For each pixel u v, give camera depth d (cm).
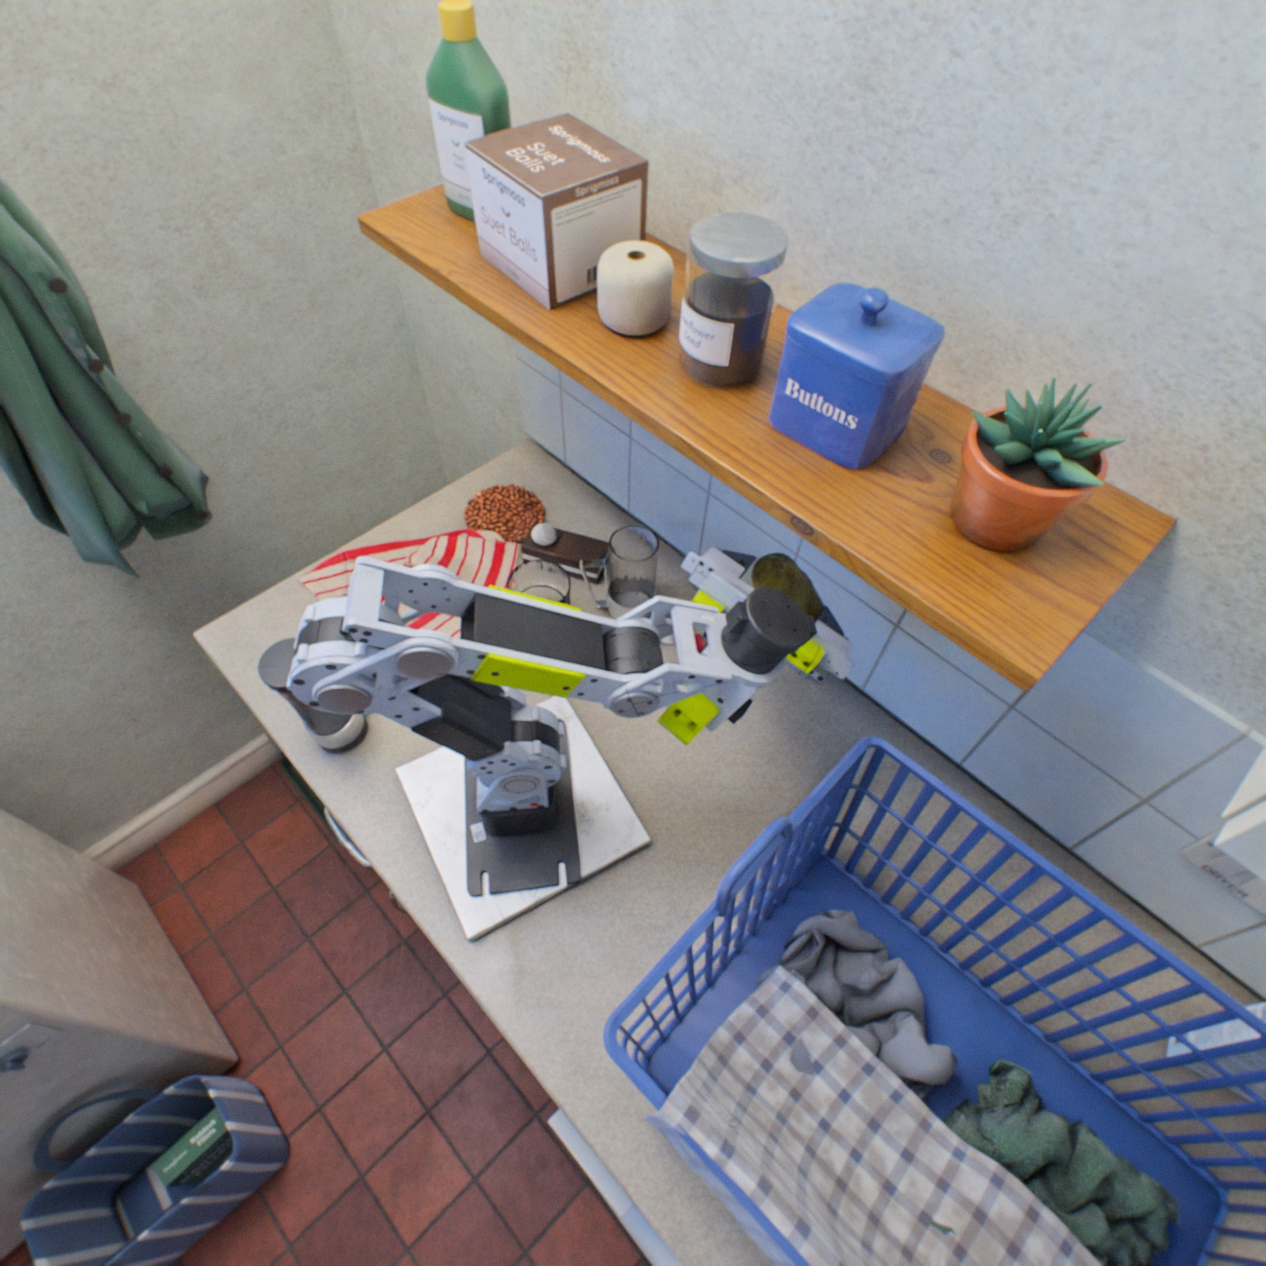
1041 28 48.4
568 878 84.8
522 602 62.4
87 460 99.8
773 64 62.5
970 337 63.7
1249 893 73.3
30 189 92.9
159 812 175.2
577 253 72.0
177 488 111.2
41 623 128.5
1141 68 46.0
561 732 79.6
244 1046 156.7
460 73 72.2
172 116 98.2
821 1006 72.3
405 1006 161.4
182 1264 136.8
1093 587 55.5
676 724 69.4
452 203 84.0
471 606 61.8
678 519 111.2
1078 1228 64.4
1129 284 53.0
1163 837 78.4
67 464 97.0
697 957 67.6
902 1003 75.3
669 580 112.9
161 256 107.2
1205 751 68.9
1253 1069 70.8
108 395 96.2
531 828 86.8
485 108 73.6
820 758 96.5
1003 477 51.4
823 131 62.7
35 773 146.5
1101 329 55.9
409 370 149.1
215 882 175.8
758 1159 57.3
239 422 130.9
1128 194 50.0
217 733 174.5
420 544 115.0
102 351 99.3
